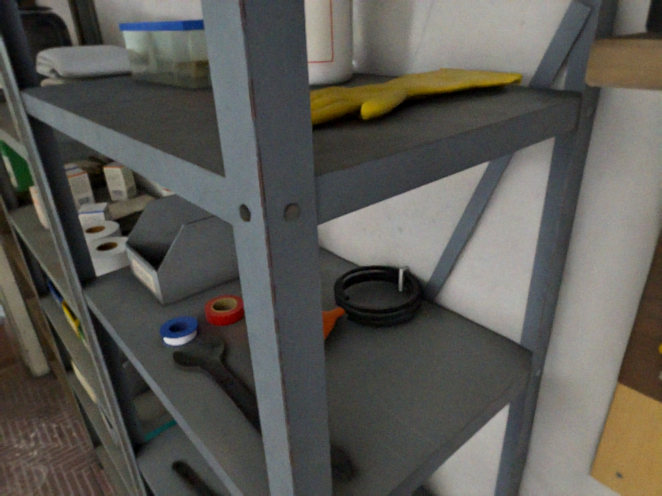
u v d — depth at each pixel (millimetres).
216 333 694
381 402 559
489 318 675
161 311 753
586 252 538
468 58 573
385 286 793
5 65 730
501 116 391
